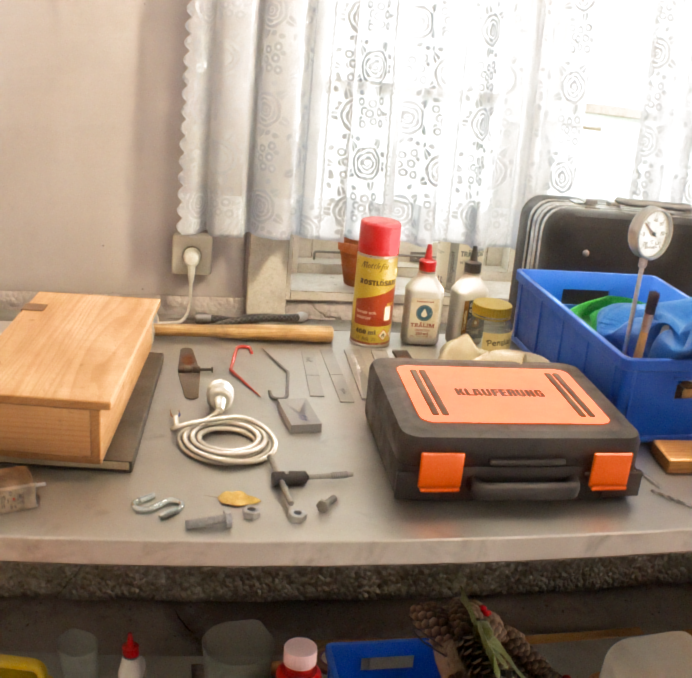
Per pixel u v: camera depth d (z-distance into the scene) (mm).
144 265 1909
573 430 1012
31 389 963
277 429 1140
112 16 1722
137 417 1100
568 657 1683
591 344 1234
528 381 1140
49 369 1020
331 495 995
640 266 1164
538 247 1710
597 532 960
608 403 1100
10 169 1793
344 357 1400
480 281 1469
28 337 1109
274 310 1970
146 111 1799
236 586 2225
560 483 988
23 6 1685
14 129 1766
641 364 1132
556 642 1851
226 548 891
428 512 977
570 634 1880
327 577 2253
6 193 1808
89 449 970
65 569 2135
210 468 1027
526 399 1083
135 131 1810
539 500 988
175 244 1871
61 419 956
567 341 1314
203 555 890
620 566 2403
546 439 991
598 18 2098
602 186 2249
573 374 1182
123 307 1250
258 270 1934
